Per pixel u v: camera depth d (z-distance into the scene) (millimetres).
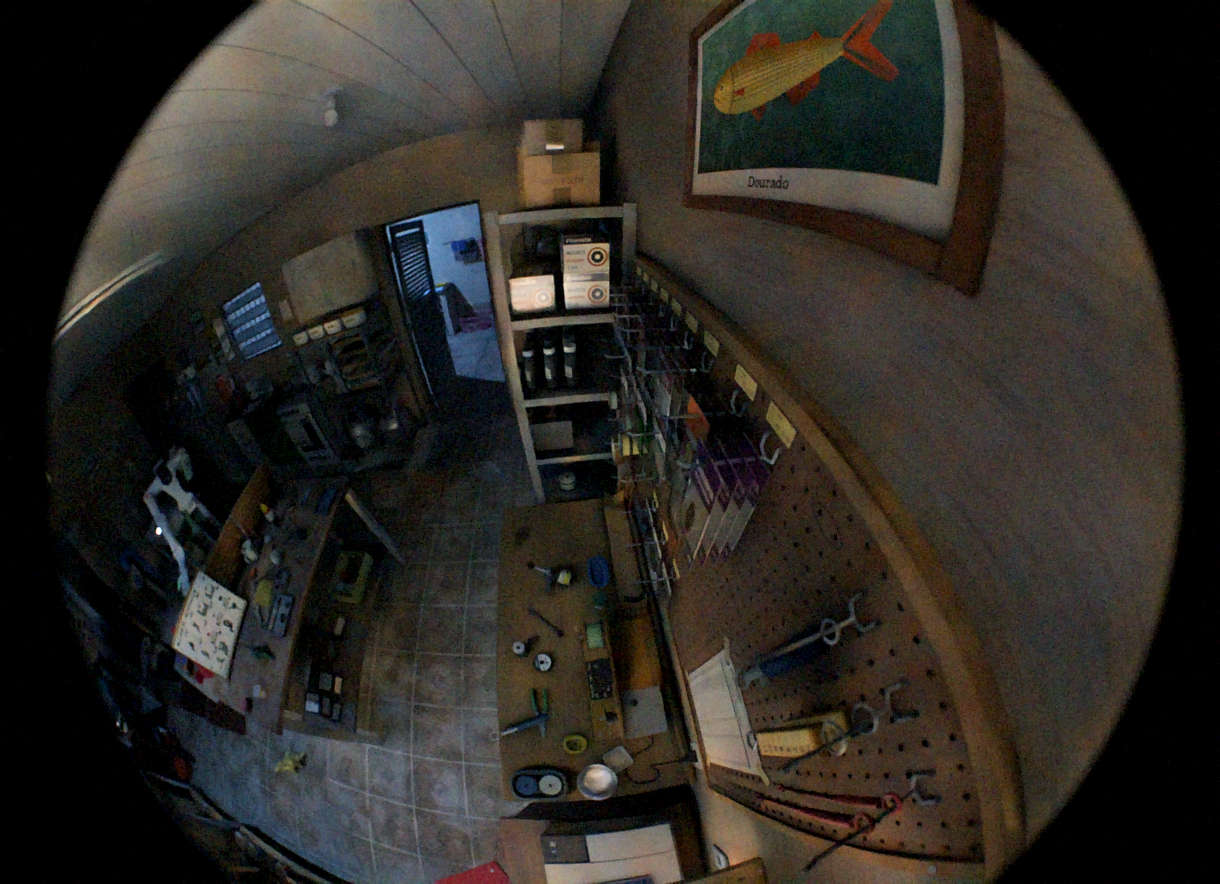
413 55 390
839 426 220
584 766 640
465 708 1318
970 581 100
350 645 1281
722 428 330
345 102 485
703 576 508
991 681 62
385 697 1258
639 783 597
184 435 2091
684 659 637
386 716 1171
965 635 88
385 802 759
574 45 573
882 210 123
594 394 1085
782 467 278
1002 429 84
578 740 698
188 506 924
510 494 2493
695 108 290
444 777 986
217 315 1516
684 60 267
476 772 1048
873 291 161
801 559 251
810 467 237
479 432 3059
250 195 722
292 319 1990
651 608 975
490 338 4813
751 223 284
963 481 112
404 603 1745
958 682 77
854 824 72
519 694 796
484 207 1928
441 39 358
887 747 110
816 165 159
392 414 2687
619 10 354
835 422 223
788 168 190
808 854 135
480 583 1920
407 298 2417
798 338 258
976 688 64
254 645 613
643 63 413
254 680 540
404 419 2743
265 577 889
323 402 2214
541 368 1220
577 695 808
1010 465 80
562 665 878
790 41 97
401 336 2483
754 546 338
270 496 1294
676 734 706
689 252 467
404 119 929
